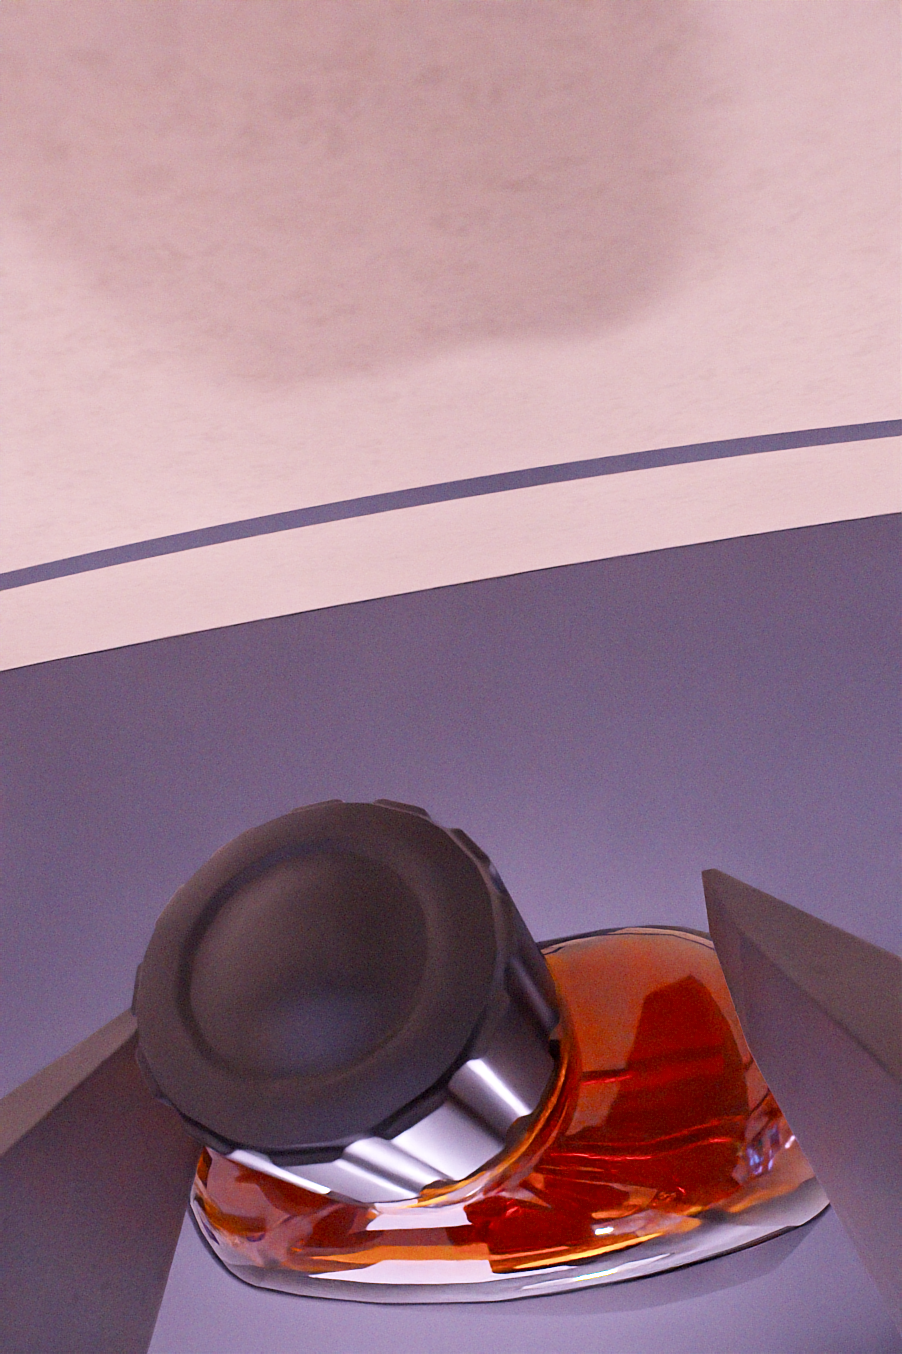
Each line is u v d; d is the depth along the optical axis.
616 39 0.096
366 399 0.210
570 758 0.506
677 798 0.504
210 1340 0.475
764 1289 0.476
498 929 0.056
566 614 0.513
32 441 0.190
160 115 0.096
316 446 0.238
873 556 0.515
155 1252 0.068
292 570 0.395
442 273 0.154
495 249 0.148
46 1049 0.492
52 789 0.506
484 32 0.092
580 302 0.175
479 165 0.121
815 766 0.505
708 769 0.505
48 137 0.094
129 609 0.409
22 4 0.074
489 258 0.151
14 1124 0.060
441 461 0.273
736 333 0.203
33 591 0.333
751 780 0.504
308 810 0.069
